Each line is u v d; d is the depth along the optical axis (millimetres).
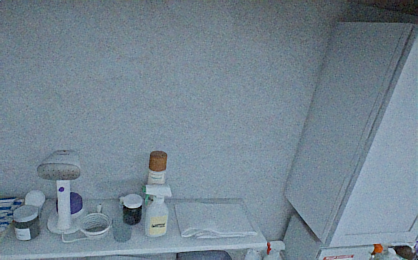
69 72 853
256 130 1078
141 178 1059
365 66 823
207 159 1085
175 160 1057
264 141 1106
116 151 992
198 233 932
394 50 730
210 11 866
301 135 1126
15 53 801
